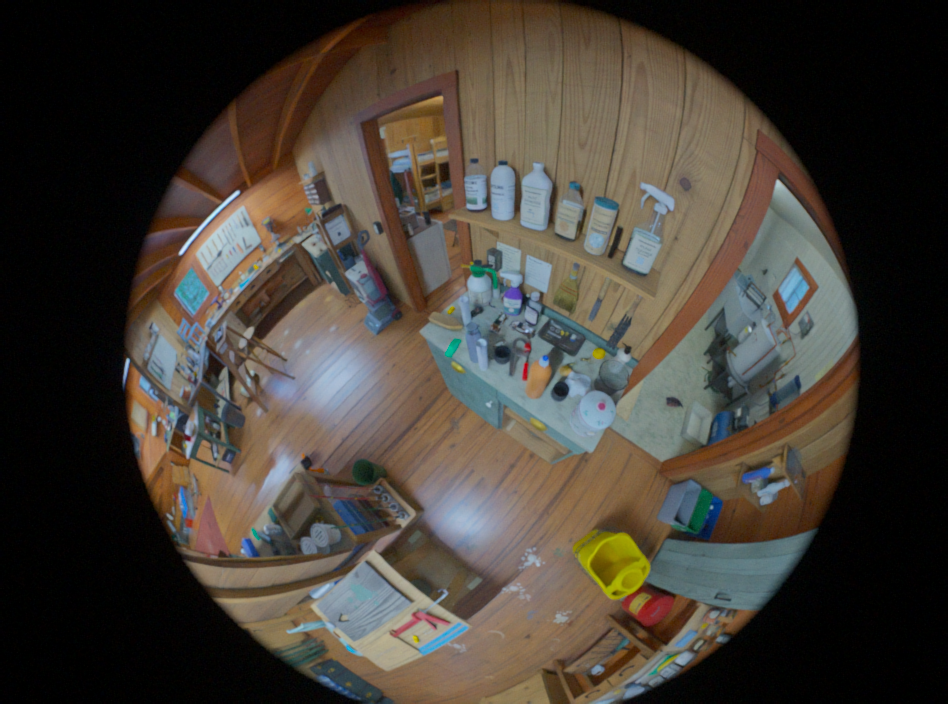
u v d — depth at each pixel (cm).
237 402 183.3
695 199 35.5
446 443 171.4
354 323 242.2
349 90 47.2
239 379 134.2
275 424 172.9
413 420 181.5
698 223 40.0
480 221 76.6
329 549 66.2
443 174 410.2
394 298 260.3
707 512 97.6
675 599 59.0
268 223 178.0
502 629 84.8
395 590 59.9
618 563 106.0
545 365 74.7
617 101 26.1
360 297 237.0
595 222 55.5
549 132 47.8
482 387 115.9
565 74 25.0
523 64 26.0
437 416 183.4
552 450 157.5
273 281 256.6
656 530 119.3
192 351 121.6
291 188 188.6
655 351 83.9
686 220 42.6
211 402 144.8
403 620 51.1
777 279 104.2
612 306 87.7
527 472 158.2
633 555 91.0
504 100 42.9
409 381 200.8
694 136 20.0
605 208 49.8
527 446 160.1
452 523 138.2
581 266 84.4
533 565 118.4
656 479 143.8
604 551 117.1
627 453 159.4
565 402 93.4
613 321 92.7
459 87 42.2
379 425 178.7
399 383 199.9
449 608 68.1
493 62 27.8
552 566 116.7
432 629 49.5
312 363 214.5
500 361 99.0
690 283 55.4
